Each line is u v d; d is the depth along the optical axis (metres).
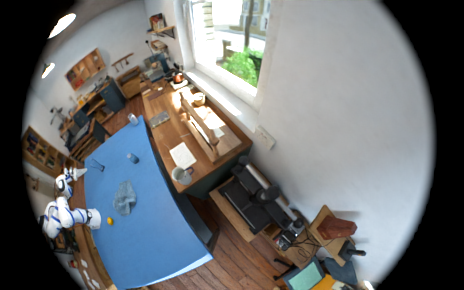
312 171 0.524
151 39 2.093
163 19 0.918
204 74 1.216
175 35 0.942
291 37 0.272
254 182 0.642
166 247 0.474
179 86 1.234
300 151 0.543
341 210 0.408
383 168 0.176
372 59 0.108
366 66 0.135
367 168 0.241
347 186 0.348
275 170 0.846
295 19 0.213
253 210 0.724
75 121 1.417
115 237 0.428
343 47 0.162
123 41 1.595
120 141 0.864
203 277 0.859
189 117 0.907
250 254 1.062
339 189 0.395
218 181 1.087
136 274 0.307
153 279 0.320
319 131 0.395
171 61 1.617
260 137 0.734
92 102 1.925
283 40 0.303
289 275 0.586
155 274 0.348
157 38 1.633
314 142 0.442
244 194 0.786
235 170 0.686
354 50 0.140
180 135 0.913
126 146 0.837
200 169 0.770
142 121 0.990
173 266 0.408
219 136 0.851
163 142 0.876
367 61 0.124
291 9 0.194
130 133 0.913
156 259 0.415
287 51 0.322
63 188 0.276
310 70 0.299
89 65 1.268
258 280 0.828
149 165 0.758
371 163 0.222
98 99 1.967
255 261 1.001
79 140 0.979
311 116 0.397
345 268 0.282
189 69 1.311
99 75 1.686
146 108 1.106
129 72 2.169
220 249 1.105
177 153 0.823
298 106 0.428
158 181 0.700
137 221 0.535
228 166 0.929
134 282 0.258
